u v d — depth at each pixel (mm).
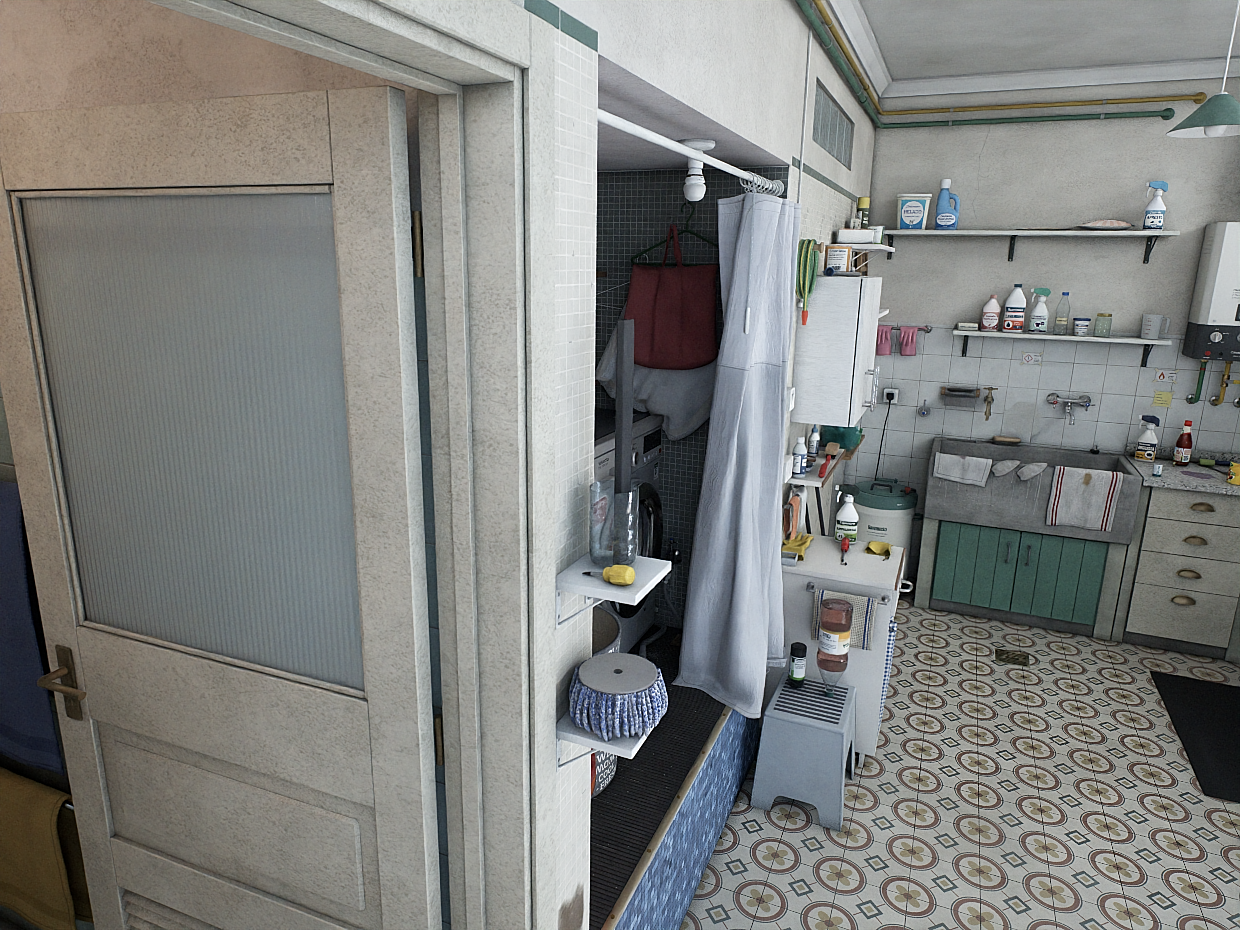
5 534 1620
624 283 2832
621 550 1310
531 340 1096
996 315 4194
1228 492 3604
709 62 1689
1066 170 4022
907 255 4403
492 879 1327
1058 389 4248
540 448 1149
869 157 4229
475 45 908
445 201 1069
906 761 2989
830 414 2918
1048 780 2894
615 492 1285
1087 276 4084
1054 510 3898
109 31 1341
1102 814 2718
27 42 1425
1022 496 3953
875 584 2767
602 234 2826
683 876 2193
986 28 3266
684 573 2986
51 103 1434
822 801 2619
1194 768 2975
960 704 3387
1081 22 3163
